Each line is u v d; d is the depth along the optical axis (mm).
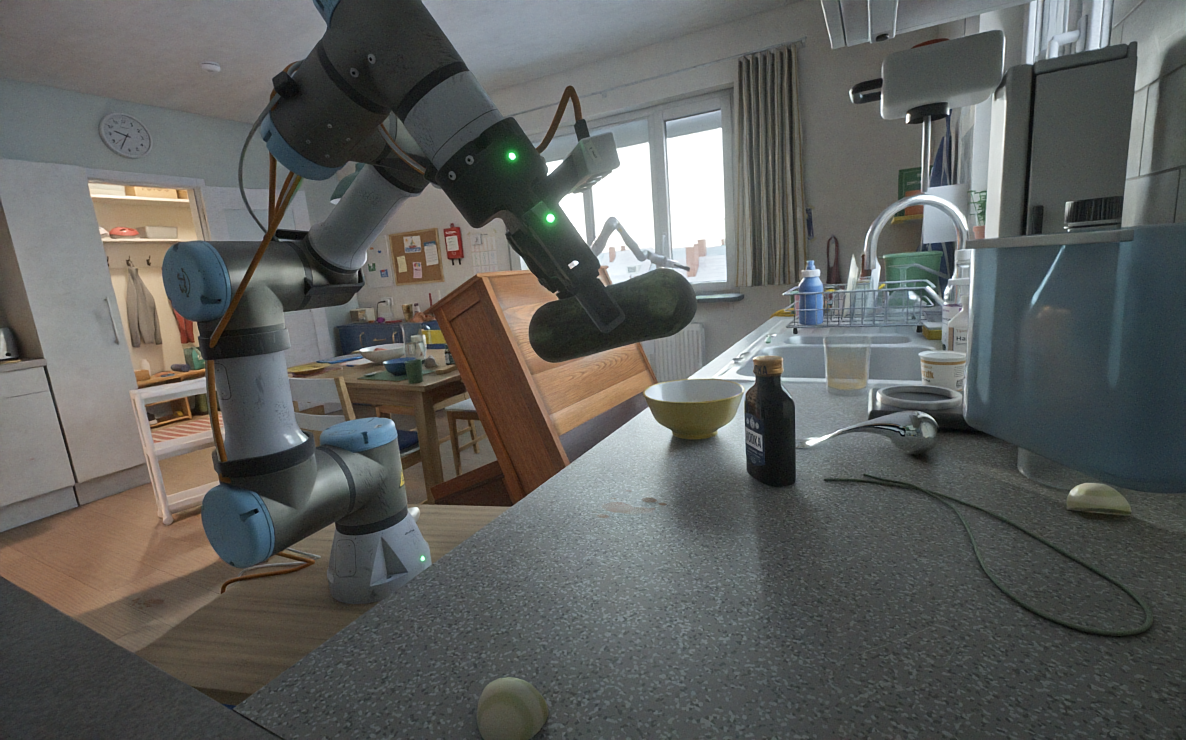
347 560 652
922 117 721
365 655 376
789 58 3215
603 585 434
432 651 375
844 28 756
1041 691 300
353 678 355
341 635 400
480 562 485
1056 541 441
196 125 4225
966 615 365
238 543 526
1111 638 334
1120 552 419
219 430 510
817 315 1602
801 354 1400
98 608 2117
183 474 3658
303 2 2722
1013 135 625
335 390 2008
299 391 2079
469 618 407
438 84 361
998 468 585
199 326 510
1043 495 518
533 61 3750
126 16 2710
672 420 740
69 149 3565
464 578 462
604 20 3213
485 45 3420
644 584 431
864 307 1512
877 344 1330
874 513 512
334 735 311
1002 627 351
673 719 302
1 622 456
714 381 834
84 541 2738
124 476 3433
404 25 352
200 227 4293
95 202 4920
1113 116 579
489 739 296
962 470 588
